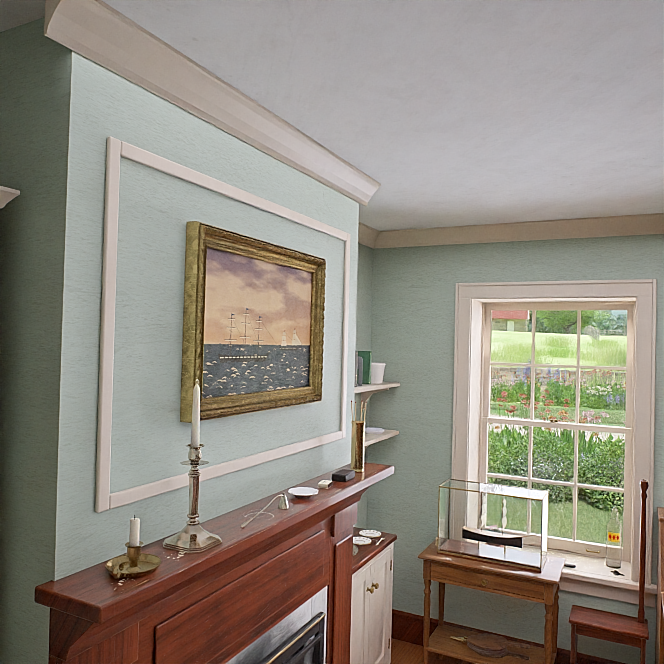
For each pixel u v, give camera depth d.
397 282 3.777
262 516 1.759
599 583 3.151
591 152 2.144
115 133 1.384
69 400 1.282
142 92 1.458
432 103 1.747
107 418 1.361
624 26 1.298
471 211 3.141
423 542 3.653
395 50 1.436
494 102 1.727
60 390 1.261
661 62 1.456
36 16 1.317
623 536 3.413
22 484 1.308
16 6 1.278
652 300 3.114
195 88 1.577
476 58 1.465
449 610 3.569
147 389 1.489
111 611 1.162
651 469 3.085
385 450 3.783
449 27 1.324
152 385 1.504
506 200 2.885
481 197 2.840
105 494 1.358
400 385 3.749
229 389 1.769
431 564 3.211
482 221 3.386
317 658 2.220
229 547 1.504
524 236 3.418
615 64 1.474
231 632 1.781
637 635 2.870
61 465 1.266
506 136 2.005
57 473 1.258
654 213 3.070
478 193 2.766
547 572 3.009
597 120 1.841
